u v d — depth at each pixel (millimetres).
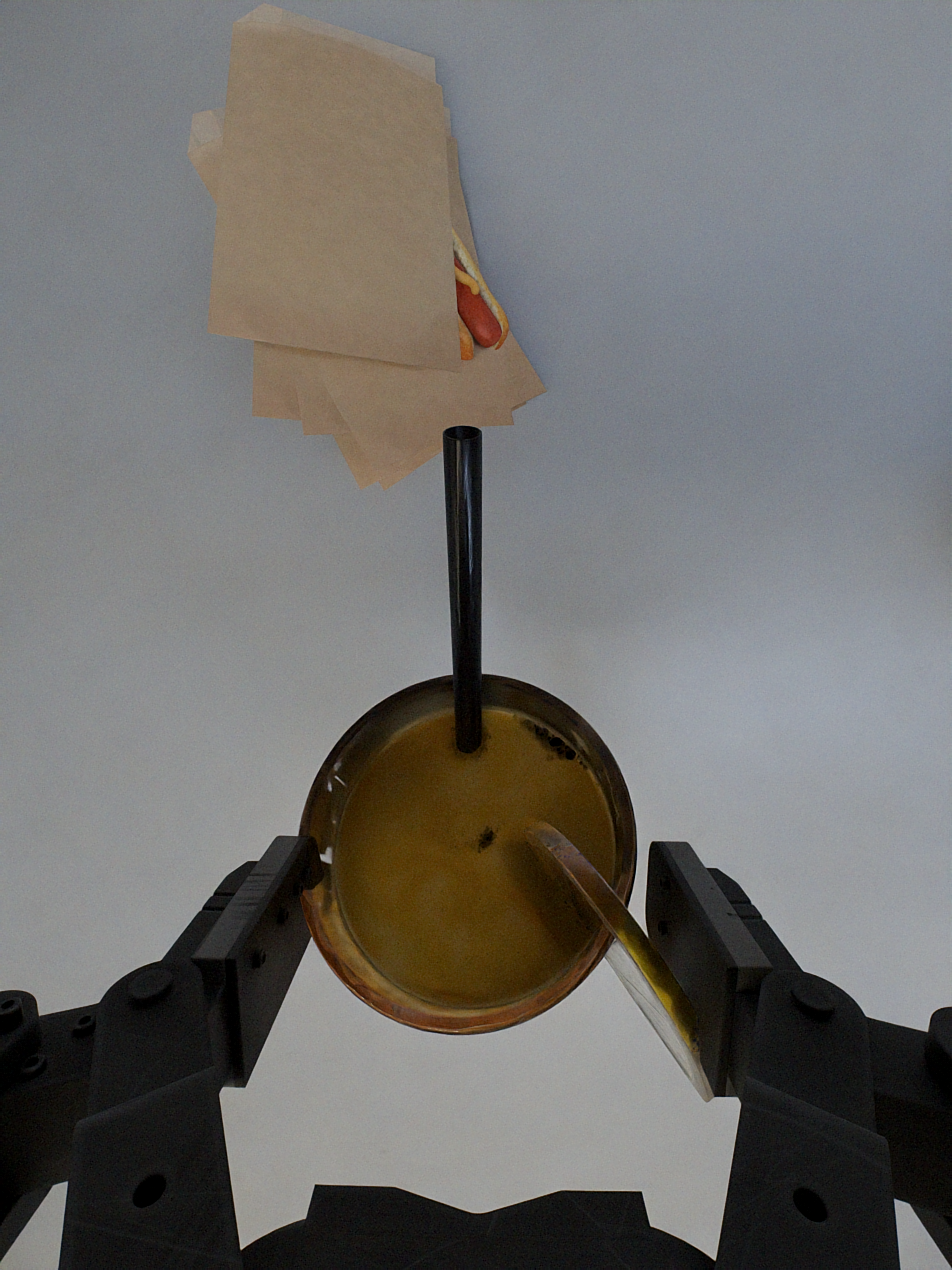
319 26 334
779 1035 65
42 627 453
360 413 324
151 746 443
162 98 412
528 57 368
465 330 330
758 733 369
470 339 332
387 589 404
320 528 410
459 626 106
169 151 413
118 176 421
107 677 446
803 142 345
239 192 288
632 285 366
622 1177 401
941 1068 64
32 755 462
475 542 94
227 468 419
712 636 370
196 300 416
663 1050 391
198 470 423
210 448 421
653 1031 391
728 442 362
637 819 385
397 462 383
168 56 409
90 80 420
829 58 340
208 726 434
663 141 358
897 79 334
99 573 442
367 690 411
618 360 370
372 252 300
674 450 368
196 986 72
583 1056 400
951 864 354
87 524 441
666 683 377
